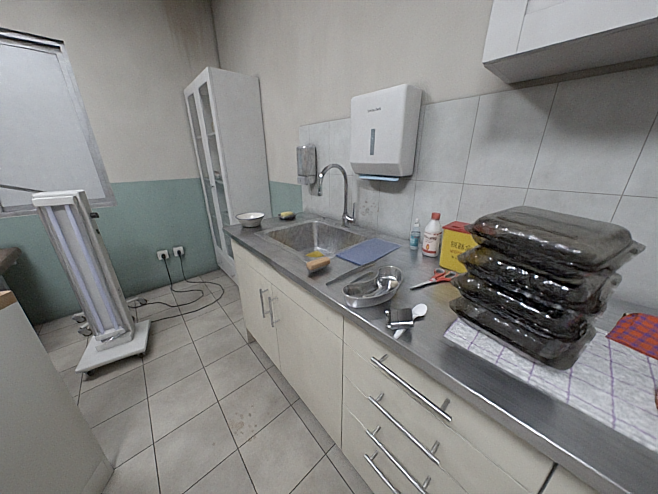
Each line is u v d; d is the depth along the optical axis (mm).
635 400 383
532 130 713
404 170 973
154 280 2378
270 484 963
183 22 2036
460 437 493
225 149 1785
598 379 419
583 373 431
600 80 596
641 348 478
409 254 967
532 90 692
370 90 1109
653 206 580
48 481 756
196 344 1687
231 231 1284
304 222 1440
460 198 913
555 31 472
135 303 2168
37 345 748
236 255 1408
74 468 841
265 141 1974
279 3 1443
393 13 947
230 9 1898
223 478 982
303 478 980
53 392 787
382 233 1232
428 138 951
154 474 996
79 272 1369
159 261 2366
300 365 1059
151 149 2105
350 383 773
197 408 1257
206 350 1634
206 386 1377
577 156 656
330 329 788
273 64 1636
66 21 1624
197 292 2337
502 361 457
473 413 457
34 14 1532
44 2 1546
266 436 1129
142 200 2151
